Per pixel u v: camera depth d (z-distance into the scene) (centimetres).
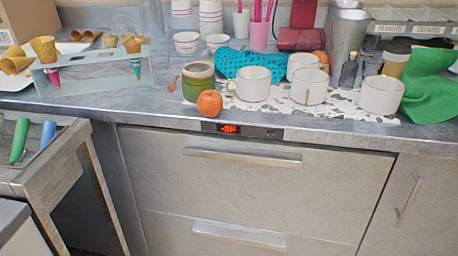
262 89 74.6
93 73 99.2
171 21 133.8
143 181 95.7
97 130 87.8
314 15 108.7
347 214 82.2
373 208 78.8
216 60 99.6
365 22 76.2
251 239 94.5
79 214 117.0
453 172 67.0
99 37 131.9
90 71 100.8
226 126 72.3
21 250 58.1
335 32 80.5
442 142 61.2
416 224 78.2
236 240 95.6
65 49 119.9
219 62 91.1
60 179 72.4
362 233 84.9
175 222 104.0
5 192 59.8
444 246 80.1
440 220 75.5
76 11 142.5
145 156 89.0
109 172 97.5
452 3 106.1
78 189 107.4
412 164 68.5
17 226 56.6
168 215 102.7
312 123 69.0
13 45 109.3
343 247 90.2
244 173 83.0
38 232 62.5
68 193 110.5
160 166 89.8
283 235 93.8
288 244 95.7
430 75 84.8
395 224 74.9
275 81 86.3
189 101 78.3
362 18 81.9
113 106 80.2
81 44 118.9
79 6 141.0
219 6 113.9
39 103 84.2
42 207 64.0
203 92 72.4
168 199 97.7
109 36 110.3
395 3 110.5
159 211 102.7
